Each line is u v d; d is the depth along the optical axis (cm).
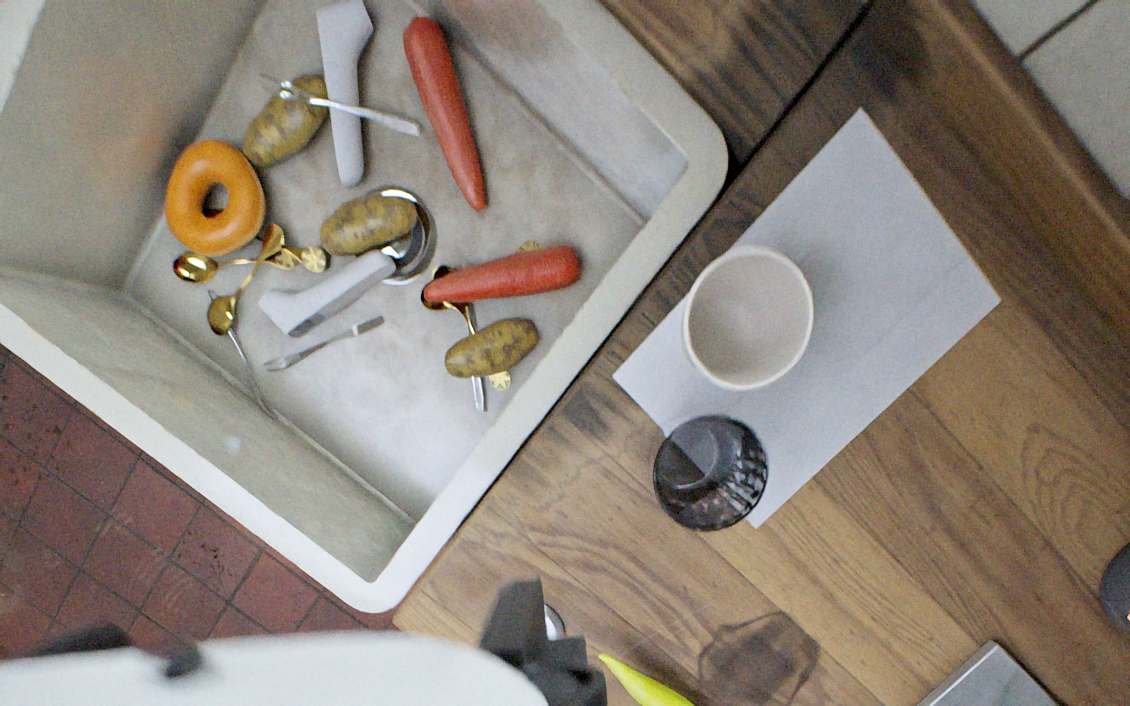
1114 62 33.5
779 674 61.8
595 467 55.4
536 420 55.2
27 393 139.2
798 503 55.7
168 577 154.4
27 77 47.9
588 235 68.4
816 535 56.7
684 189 48.2
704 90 44.9
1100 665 60.0
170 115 61.4
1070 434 52.4
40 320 55.7
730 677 62.3
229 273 71.2
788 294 42.9
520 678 5.3
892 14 40.1
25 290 57.8
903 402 52.2
